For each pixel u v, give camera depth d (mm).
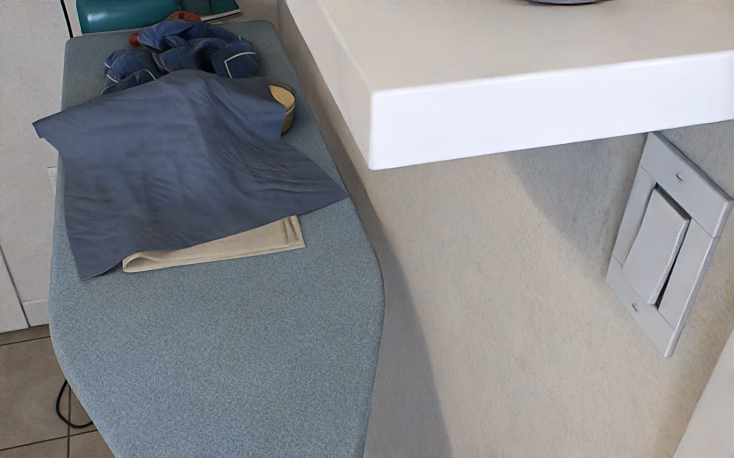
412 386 1033
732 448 377
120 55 1231
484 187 677
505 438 723
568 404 582
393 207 985
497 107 249
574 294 545
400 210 955
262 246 907
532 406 649
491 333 716
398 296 1030
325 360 776
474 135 254
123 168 1006
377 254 1111
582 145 502
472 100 245
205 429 705
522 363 655
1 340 1947
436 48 259
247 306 834
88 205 967
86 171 1018
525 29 273
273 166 1039
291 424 713
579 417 567
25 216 1795
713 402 386
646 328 453
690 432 409
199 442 694
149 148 1007
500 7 289
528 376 647
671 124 277
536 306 610
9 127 1650
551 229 564
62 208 962
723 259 386
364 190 1128
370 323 819
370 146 246
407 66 247
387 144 246
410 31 269
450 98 242
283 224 941
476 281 733
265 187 1000
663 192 419
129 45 1336
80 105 1033
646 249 435
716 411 385
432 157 254
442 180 783
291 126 1136
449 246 794
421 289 919
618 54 259
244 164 1022
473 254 729
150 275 869
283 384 750
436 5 288
